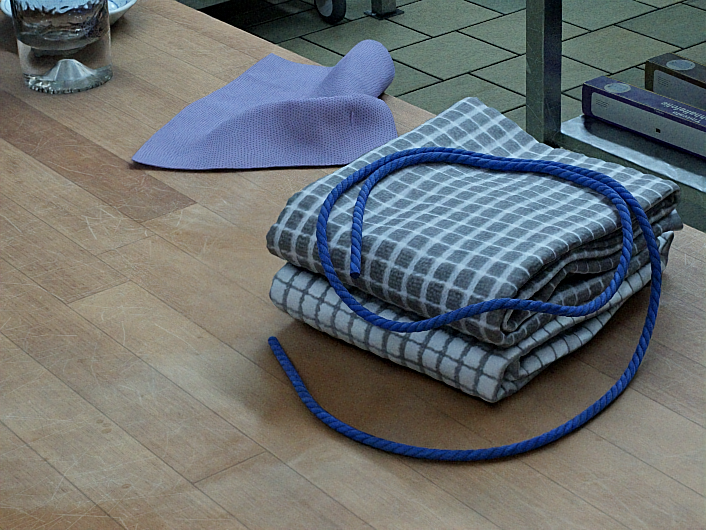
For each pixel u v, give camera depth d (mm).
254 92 1211
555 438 814
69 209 1062
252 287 964
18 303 959
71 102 1214
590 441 816
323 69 1245
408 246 850
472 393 841
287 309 901
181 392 869
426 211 882
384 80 1193
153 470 810
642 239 906
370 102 1119
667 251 955
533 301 814
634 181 922
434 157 928
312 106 1112
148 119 1182
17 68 1277
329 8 3841
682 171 2586
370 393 861
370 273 855
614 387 846
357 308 847
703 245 986
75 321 938
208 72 1254
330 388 867
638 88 2740
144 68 1266
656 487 781
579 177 913
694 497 774
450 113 969
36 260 1003
